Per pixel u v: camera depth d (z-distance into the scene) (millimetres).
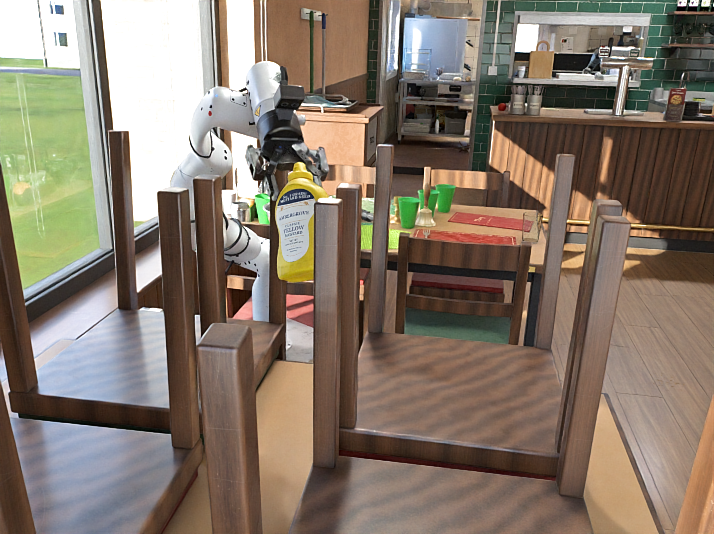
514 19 6549
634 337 3348
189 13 4583
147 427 1114
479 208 2756
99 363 1239
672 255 4683
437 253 1925
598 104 6685
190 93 4766
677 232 4705
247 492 502
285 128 1101
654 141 4532
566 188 1267
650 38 6419
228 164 1344
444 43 9833
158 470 943
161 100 4817
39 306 1929
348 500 893
